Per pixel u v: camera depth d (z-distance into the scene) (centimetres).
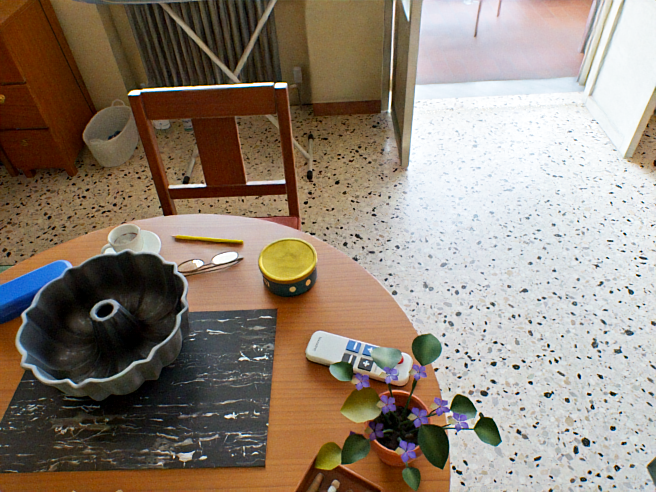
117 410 76.3
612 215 210.1
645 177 226.8
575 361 162.2
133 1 181.0
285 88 126.4
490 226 209.1
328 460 60.2
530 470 138.8
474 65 313.5
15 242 217.1
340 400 75.8
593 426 146.7
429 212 217.3
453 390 157.1
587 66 281.4
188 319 80.1
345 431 72.4
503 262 194.4
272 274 88.4
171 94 127.8
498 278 188.7
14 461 71.5
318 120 276.2
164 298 89.2
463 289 185.8
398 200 224.1
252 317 87.6
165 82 274.6
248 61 259.2
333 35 248.3
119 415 75.7
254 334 85.0
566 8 371.2
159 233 104.9
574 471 138.0
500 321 174.8
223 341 84.3
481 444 144.6
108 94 270.0
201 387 78.4
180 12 248.0
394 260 198.1
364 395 63.4
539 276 188.4
